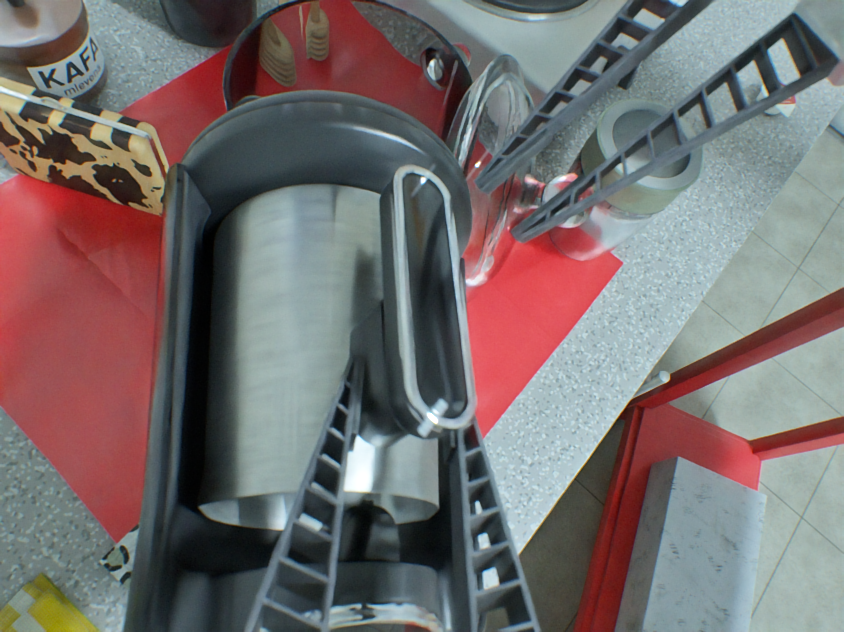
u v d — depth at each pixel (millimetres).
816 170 1901
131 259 435
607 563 1168
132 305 423
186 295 210
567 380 462
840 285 1737
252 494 179
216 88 506
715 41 648
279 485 178
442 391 164
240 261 222
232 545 238
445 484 245
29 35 411
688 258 528
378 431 180
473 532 157
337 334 201
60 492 371
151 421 195
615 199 406
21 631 335
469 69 513
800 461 1495
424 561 241
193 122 489
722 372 1065
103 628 348
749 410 1524
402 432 178
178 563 207
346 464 155
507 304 476
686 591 1073
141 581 164
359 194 231
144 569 165
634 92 595
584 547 1318
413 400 157
